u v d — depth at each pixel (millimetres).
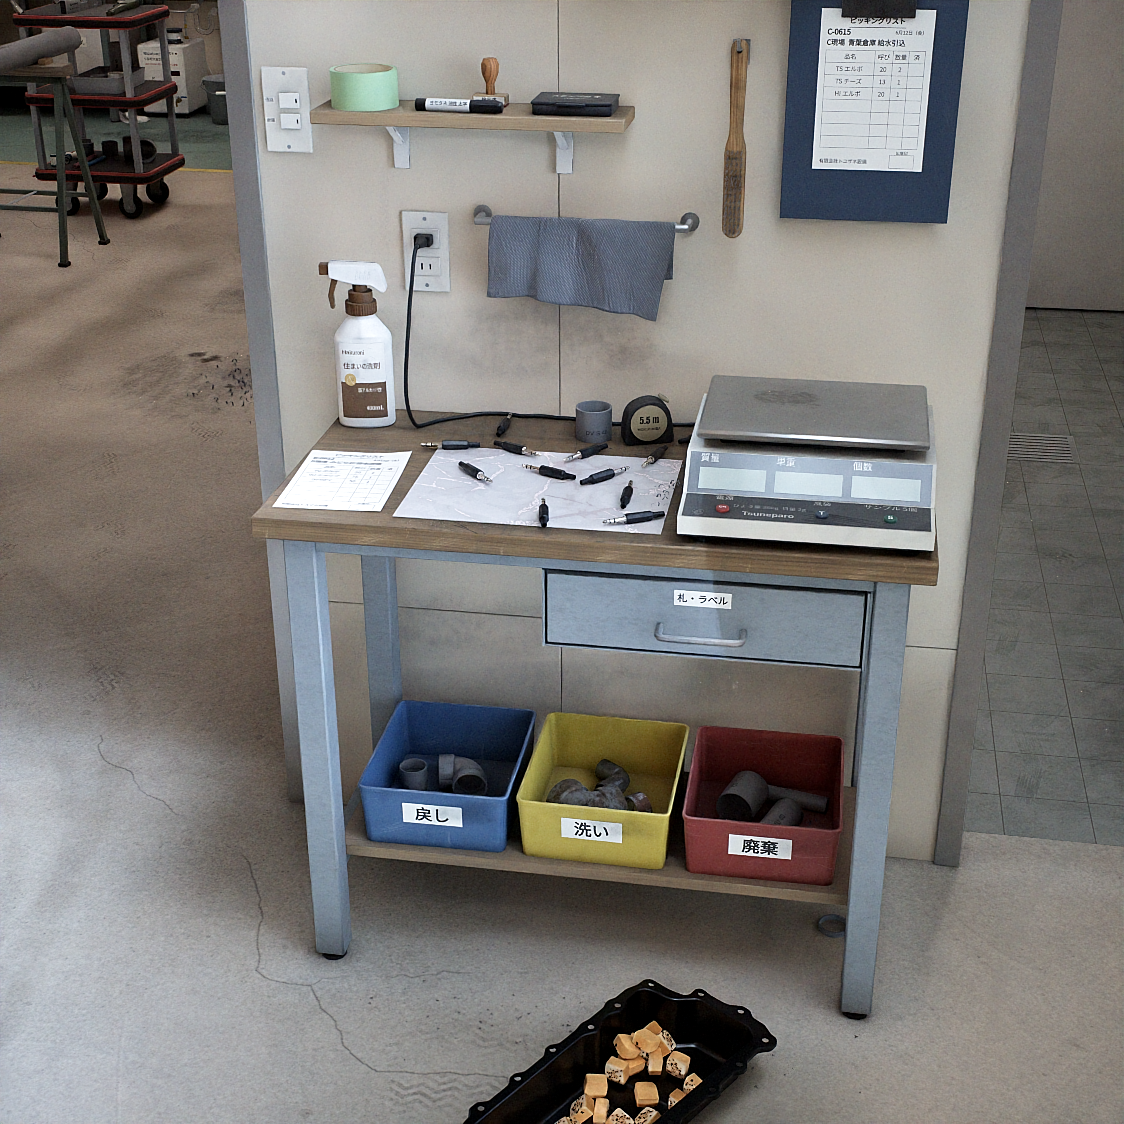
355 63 2372
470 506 2227
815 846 2369
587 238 2363
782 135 2310
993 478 2458
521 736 2679
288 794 2930
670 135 2337
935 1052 2353
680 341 2461
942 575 2546
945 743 2668
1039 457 4407
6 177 7592
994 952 2552
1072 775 3003
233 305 5733
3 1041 2383
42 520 4064
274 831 2853
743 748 2615
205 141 8348
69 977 2509
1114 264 5532
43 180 6812
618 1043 2288
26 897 2689
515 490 2277
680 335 2457
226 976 2508
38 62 6036
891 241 2345
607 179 2379
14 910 2659
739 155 2292
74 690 3301
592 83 2326
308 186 2461
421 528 2166
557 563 2187
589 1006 2442
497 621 2717
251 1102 2269
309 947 2569
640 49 2295
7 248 6439
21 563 3840
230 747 3102
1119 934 2592
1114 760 3048
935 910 2646
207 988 2483
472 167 2406
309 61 2383
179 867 2760
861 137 2266
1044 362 5129
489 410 2562
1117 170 5405
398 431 2491
